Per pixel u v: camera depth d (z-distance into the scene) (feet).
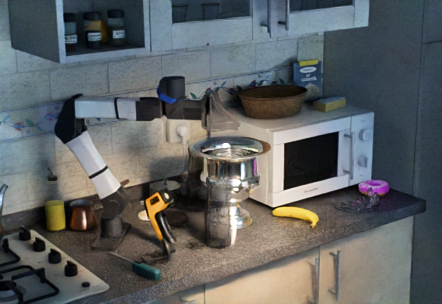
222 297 7.579
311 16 8.553
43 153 8.242
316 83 9.664
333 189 9.089
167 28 7.516
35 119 8.105
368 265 8.756
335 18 8.767
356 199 8.944
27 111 8.034
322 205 8.769
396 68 9.305
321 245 8.237
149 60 8.745
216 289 7.512
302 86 9.568
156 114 7.393
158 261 7.390
